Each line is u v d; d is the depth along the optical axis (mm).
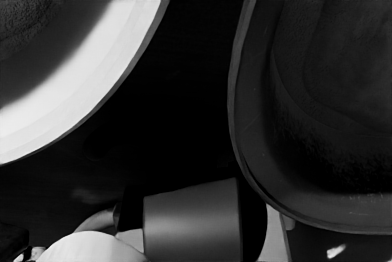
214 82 178
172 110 191
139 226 154
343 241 193
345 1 101
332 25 108
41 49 106
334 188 138
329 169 139
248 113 99
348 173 142
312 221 139
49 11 103
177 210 125
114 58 86
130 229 154
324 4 104
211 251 121
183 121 197
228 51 165
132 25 80
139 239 149
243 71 88
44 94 104
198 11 150
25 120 108
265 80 94
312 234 209
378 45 111
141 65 169
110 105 187
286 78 125
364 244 185
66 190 242
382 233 147
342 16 105
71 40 96
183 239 123
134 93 181
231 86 88
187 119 196
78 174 229
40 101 105
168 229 125
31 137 105
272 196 128
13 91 109
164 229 125
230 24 154
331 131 144
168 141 196
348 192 140
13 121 109
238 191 123
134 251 85
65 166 223
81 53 95
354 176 143
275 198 129
